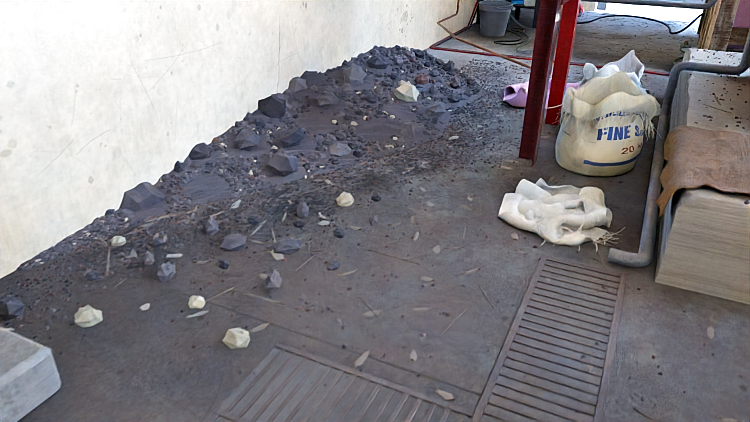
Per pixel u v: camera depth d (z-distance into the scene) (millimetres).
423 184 1821
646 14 4706
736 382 1076
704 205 1249
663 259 1334
